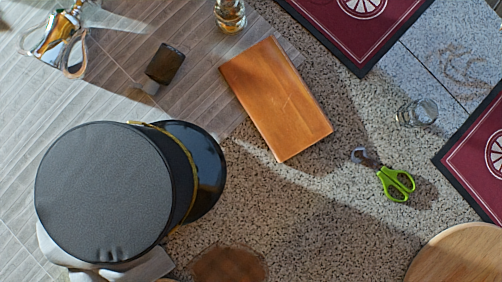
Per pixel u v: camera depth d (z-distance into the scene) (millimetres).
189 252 604
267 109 600
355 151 609
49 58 549
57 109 611
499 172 603
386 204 606
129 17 616
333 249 604
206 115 610
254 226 606
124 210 482
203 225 606
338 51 612
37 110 611
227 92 612
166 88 612
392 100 612
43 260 603
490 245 582
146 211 476
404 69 614
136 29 616
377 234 605
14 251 603
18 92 613
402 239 604
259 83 601
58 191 501
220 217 606
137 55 614
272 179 608
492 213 601
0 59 615
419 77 613
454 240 584
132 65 614
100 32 616
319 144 610
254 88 600
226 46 614
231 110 611
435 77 614
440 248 584
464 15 617
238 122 610
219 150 604
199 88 612
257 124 600
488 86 613
